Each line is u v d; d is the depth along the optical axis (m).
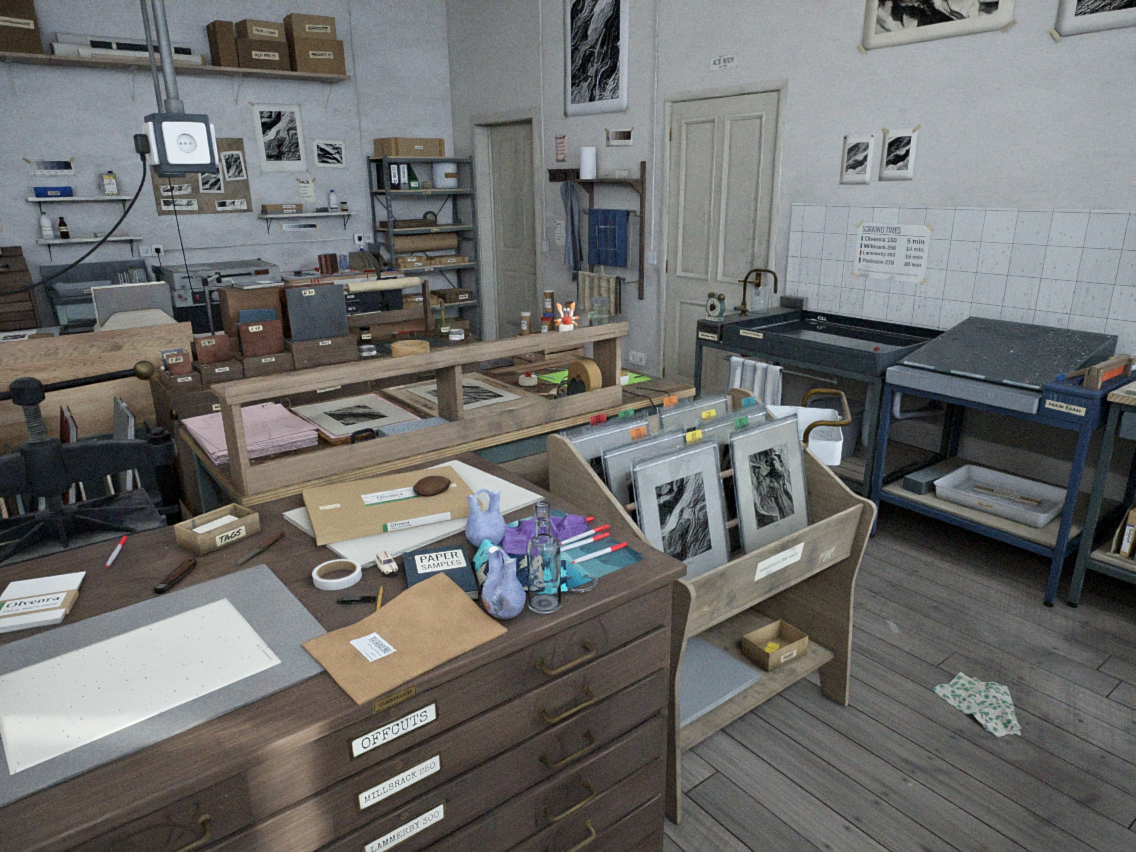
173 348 4.019
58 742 1.106
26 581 1.541
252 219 6.566
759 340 3.979
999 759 2.278
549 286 6.710
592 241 5.952
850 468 3.837
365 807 1.253
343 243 7.097
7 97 5.388
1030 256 3.578
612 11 5.431
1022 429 3.773
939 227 3.888
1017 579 3.279
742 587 2.035
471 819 1.438
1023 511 3.196
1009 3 3.446
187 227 6.277
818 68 4.257
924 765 2.259
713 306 4.217
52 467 1.880
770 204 4.694
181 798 1.042
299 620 1.405
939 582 3.263
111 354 3.851
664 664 1.659
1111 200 3.290
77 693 1.211
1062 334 3.411
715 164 4.973
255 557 1.654
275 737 1.120
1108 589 3.192
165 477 2.070
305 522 1.802
